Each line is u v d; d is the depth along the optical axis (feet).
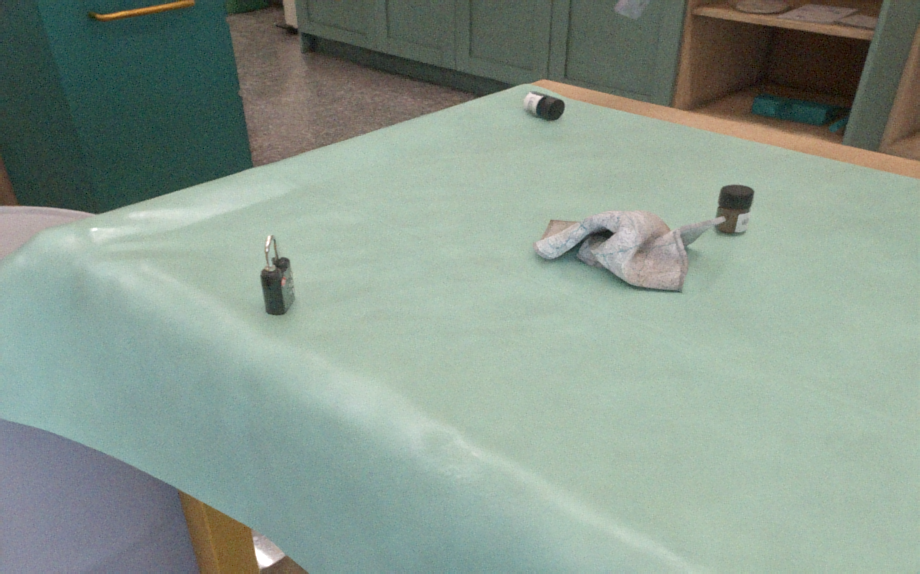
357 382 2.012
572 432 1.875
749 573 1.536
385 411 1.926
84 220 2.770
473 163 3.152
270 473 2.204
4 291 2.721
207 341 2.237
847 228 2.656
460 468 1.778
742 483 1.746
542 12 10.870
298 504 2.164
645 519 1.644
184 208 2.838
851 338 2.164
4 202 9.002
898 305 2.285
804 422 1.901
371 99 12.303
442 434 1.850
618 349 2.146
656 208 2.805
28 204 8.672
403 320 2.273
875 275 2.417
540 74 11.303
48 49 6.849
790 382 2.013
